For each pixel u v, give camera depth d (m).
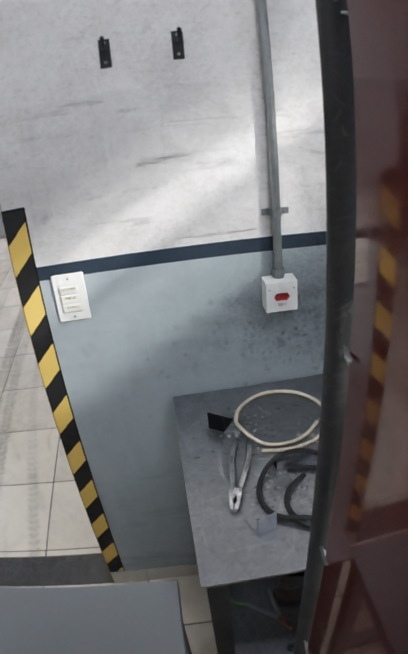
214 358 1.298
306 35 0.951
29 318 1.180
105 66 0.938
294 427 1.158
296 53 0.969
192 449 1.125
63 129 0.992
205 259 1.172
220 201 1.112
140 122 1.008
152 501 1.516
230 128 1.037
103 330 1.223
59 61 0.921
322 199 1.136
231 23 0.925
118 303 1.196
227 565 0.838
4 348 3.355
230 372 1.324
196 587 1.675
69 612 0.900
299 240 1.177
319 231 1.172
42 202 1.060
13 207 1.055
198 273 1.186
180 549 1.649
